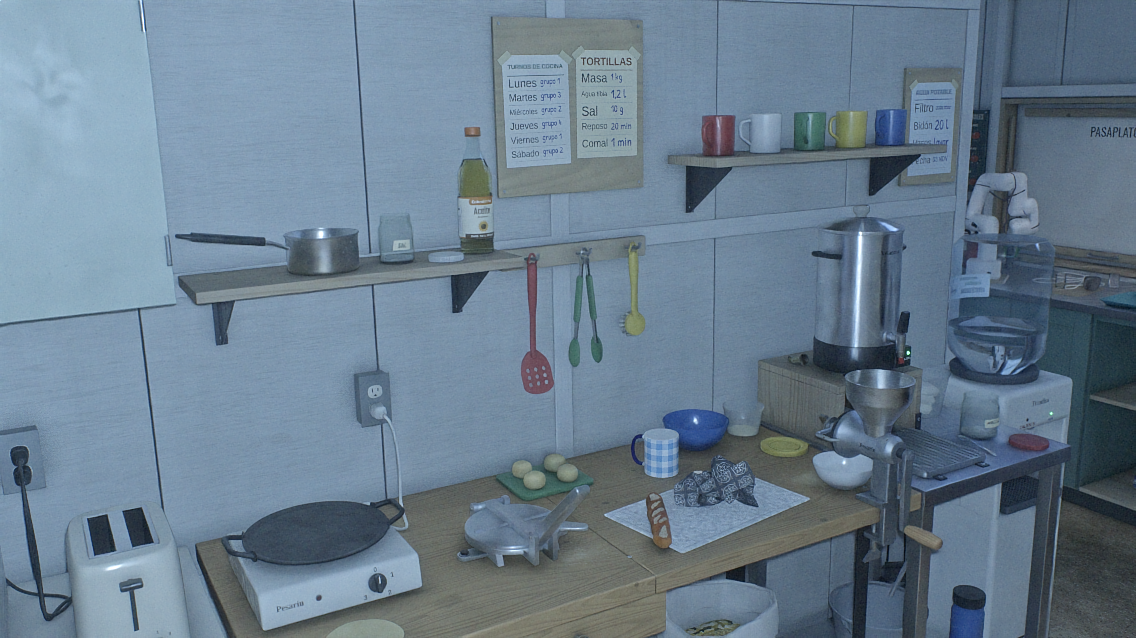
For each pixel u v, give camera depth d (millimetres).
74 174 1494
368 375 2077
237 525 2041
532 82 2187
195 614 1708
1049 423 2807
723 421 2489
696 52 2409
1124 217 4431
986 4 4867
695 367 2589
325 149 1992
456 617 1680
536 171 2234
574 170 2283
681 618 2413
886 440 2057
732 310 2618
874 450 2073
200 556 1933
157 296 1586
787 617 2946
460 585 1790
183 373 1931
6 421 1788
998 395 2620
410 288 2141
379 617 1685
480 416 2287
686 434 2396
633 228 2405
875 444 2071
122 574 1505
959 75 2883
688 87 2416
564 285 2334
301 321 2031
